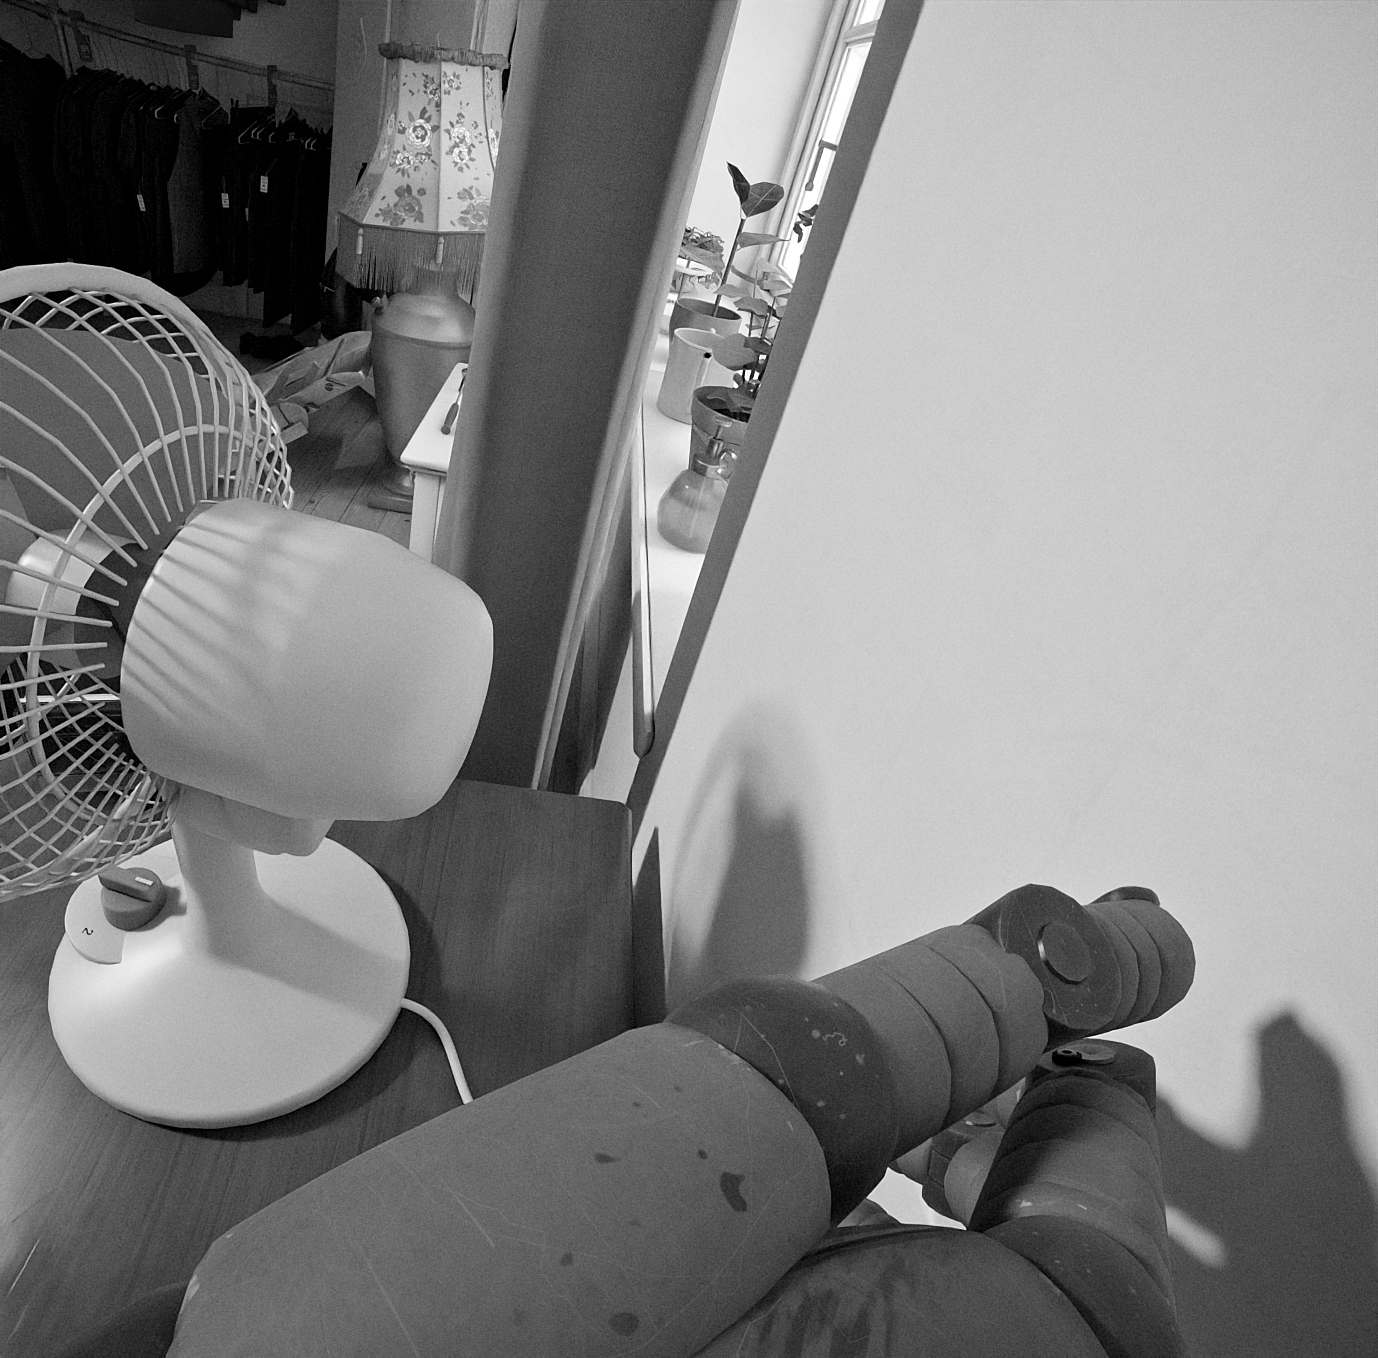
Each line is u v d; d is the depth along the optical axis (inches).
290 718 8.81
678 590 33.27
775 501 17.16
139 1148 12.66
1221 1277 4.26
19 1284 10.94
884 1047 2.50
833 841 11.27
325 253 112.75
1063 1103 3.07
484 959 17.72
